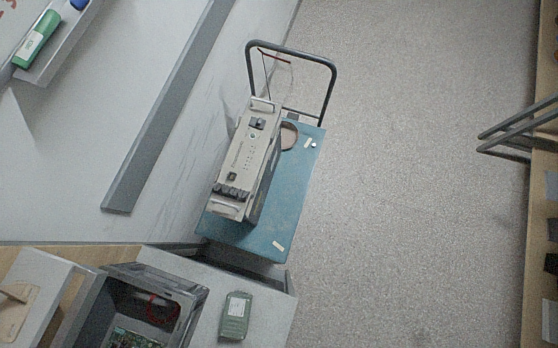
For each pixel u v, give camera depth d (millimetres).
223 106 1224
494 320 1486
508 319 1488
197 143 1074
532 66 1975
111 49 538
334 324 1475
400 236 1615
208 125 1125
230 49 1104
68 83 472
